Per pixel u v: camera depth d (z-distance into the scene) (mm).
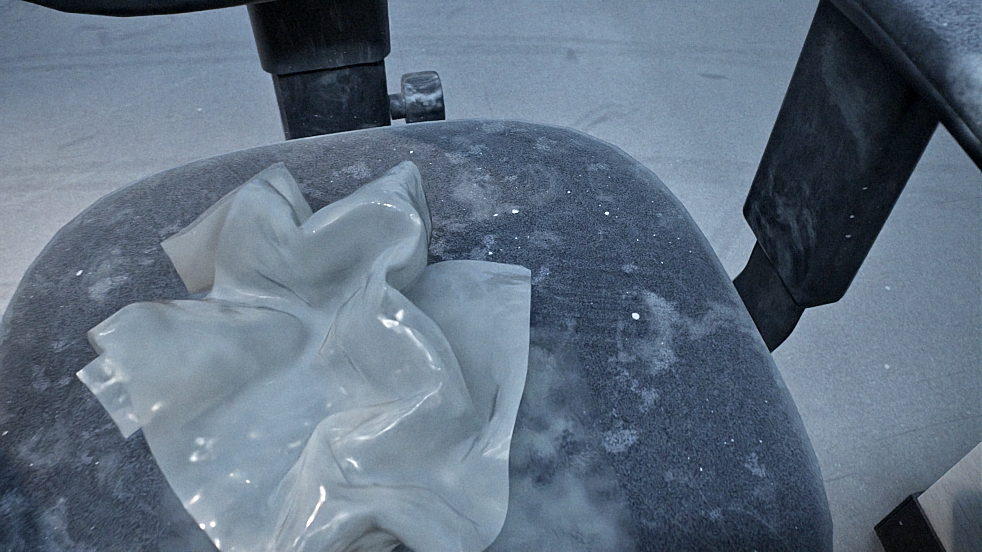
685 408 389
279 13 518
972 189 1308
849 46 346
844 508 911
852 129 355
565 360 405
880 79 328
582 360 406
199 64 1516
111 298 430
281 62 547
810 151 394
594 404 388
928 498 792
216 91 1455
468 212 477
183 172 508
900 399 1016
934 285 1155
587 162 516
